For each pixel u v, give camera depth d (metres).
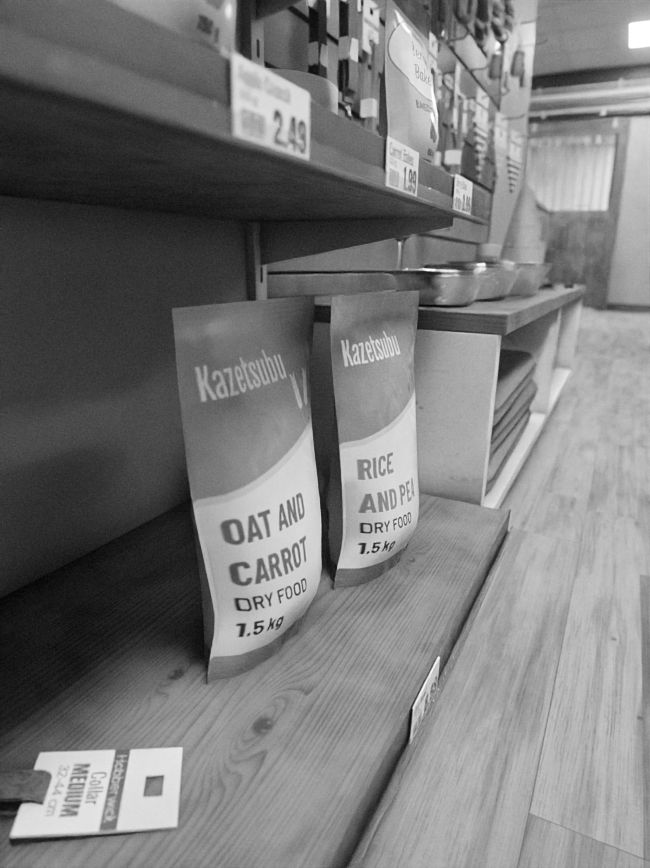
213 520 0.399
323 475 0.864
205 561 0.407
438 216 0.662
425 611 0.525
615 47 5.419
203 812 0.326
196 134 0.216
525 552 0.958
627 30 5.006
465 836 0.471
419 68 0.544
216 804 0.331
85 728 0.385
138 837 0.310
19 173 0.360
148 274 0.644
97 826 0.309
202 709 0.405
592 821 0.483
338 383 0.496
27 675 0.434
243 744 0.375
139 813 0.320
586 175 9.918
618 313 6.315
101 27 0.177
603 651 0.707
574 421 1.784
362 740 0.380
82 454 0.600
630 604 0.808
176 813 0.323
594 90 6.074
